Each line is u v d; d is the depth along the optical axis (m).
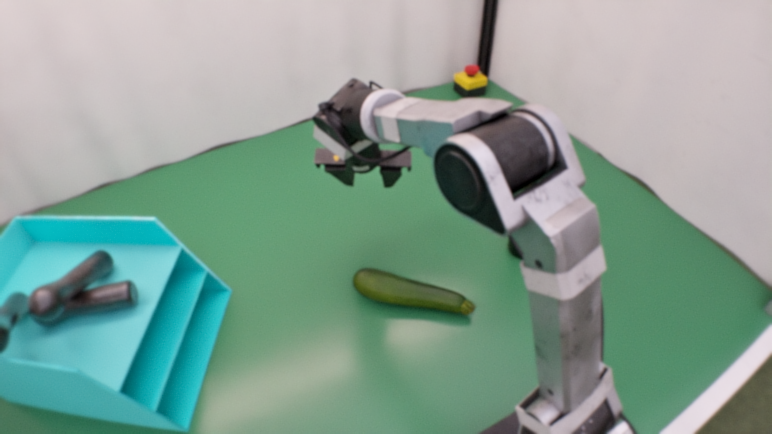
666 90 0.770
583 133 1.011
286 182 0.921
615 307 0.673
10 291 0.555
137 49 0.788
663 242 0.772
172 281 0.648
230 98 0.964
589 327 0.321
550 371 0.340
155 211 0.863
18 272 0.582
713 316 0.648
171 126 0.930
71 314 0.507
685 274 0.715
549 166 0.313
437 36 1.122
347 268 0.746
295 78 1.021
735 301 0.667
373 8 0.995
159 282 0.572
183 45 0.843
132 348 0.496
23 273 0.580
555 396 0.349
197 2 0.793
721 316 0.647
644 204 0.851
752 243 0.705
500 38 1.151
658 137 0.830
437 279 0.725
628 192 0.879
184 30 0.824
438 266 0.746
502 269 0.738
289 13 0.911
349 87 0.485
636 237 0.784
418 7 1.048
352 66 1.069
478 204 0.294
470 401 0.571
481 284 0.716
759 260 0.698
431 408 0.566
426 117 0.334
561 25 0.950
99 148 0.877
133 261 0.599
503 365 0.608
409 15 1.056
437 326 0.659
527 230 0.291
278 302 0.696
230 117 0.998
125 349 0.494
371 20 1.016
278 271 0.743
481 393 0.579
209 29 0.840
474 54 1.237
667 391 0.563
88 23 0.714
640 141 0.869
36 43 0.681
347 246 0.783
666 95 0.774
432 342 0.639
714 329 0.631
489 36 1.169
